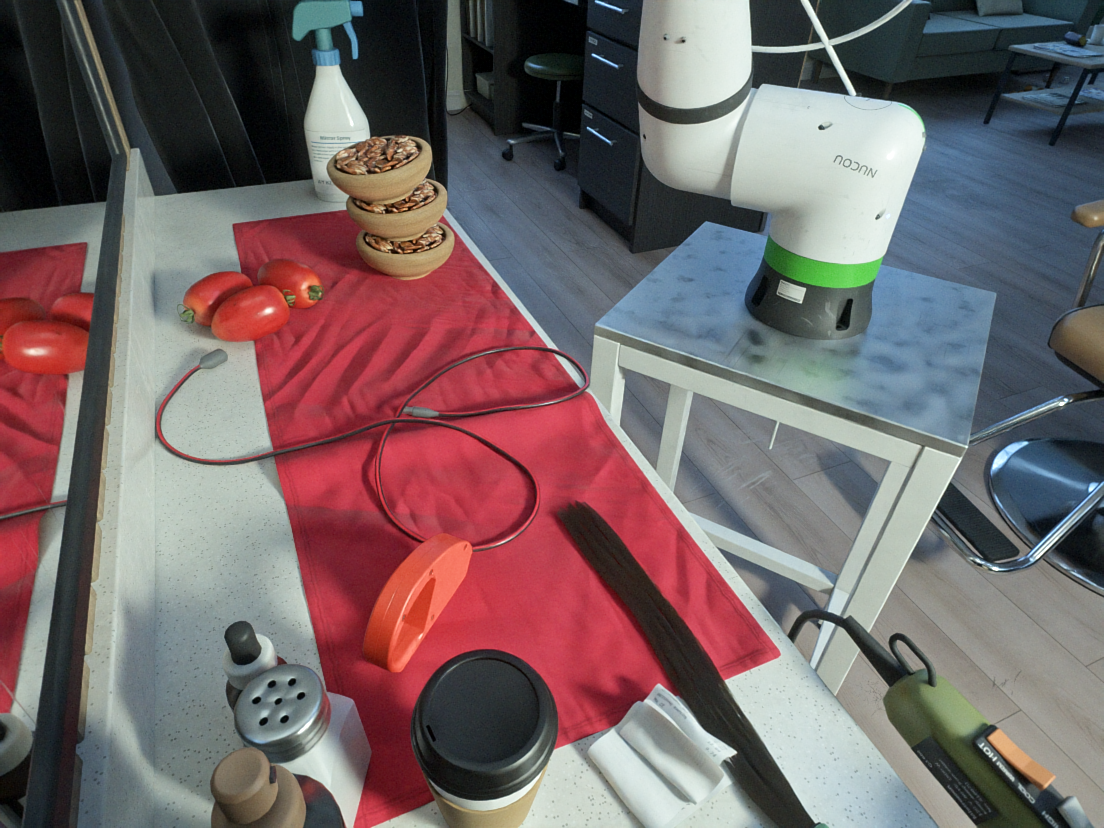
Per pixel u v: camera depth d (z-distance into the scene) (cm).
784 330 85.2
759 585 149.2
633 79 242.1
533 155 361.4
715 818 37.7
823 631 124.7
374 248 82.4
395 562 50.5
